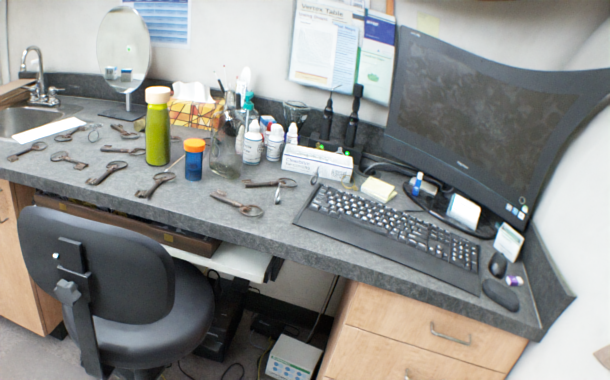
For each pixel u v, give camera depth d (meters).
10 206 1.232
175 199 0.980
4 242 1.350
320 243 0.859
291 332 1.758
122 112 1.444
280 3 1.120
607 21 0.747
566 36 0.776
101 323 1.022
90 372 0.997
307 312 1.730
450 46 0.794
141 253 0.746
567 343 0.566
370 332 0.909
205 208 0.952
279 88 1.291
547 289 0.652
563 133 0.667
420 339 0.851
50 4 1.438
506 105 0.738
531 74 0.672
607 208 0.570
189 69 1.387
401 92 0.977
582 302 0.559
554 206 0.709
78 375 1.558
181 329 1.023
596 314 0.529
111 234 0.756
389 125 1.046
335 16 1.040
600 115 0.652
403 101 0.984
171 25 1.315
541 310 0.659
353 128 1.139
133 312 0.831
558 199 0.697
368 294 0.858
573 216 0.636
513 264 0.823
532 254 0.767
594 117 0.662
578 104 0.641
